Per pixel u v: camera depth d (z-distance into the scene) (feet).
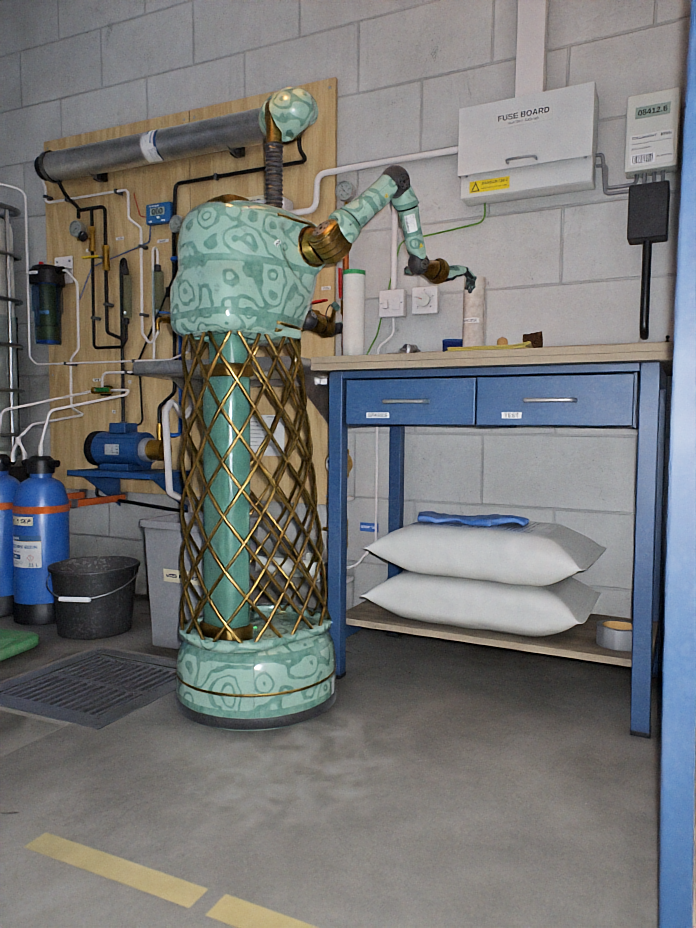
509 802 4.364
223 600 5.483
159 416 8.633
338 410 6.279
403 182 5.566
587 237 6.836
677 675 2.830
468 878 3.639
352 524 8.066
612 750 5.084
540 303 7.052
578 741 5.217
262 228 5.228
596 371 5.331
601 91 6.731
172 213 8.862
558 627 5.753
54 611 8.142
